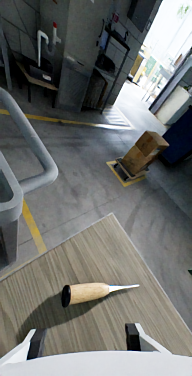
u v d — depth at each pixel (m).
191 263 1.551
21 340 0.184
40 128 1.641
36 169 1.279
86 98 2.338
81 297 0.212
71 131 1.926
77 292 0.211
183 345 0.272
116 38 1.938
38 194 1.145
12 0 1.695
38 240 0.953
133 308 0.260
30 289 0.208
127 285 0.268
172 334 0.272
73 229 1.113
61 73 1.778
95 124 2.416
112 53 2.566
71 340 0.203
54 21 1.632
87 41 1.686
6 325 0.185
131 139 2.825
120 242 0.323
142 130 3.491
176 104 4.571
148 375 0.084
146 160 1.609
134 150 1.670
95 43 1.743
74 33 1.579
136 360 0.090
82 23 1.565
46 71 1.727
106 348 0.216
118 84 3.121
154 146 1.500
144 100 5.649
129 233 1.371
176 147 2.632
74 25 1.541
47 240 0.979
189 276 1.432
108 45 2.441
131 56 2.817
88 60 1.825
